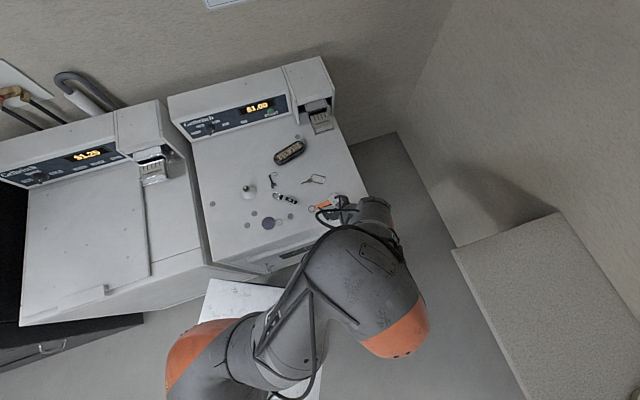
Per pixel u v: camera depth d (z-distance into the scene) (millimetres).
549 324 910
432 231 1940
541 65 955
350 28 1193
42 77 957
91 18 846
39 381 1644
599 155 869
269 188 1095
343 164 1129
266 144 1172
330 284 364
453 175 1671
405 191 2057
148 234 1034
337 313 369
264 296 942
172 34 969
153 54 1012
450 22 1304
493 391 1585
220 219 1051
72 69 965
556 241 1011
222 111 1066
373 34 1264
